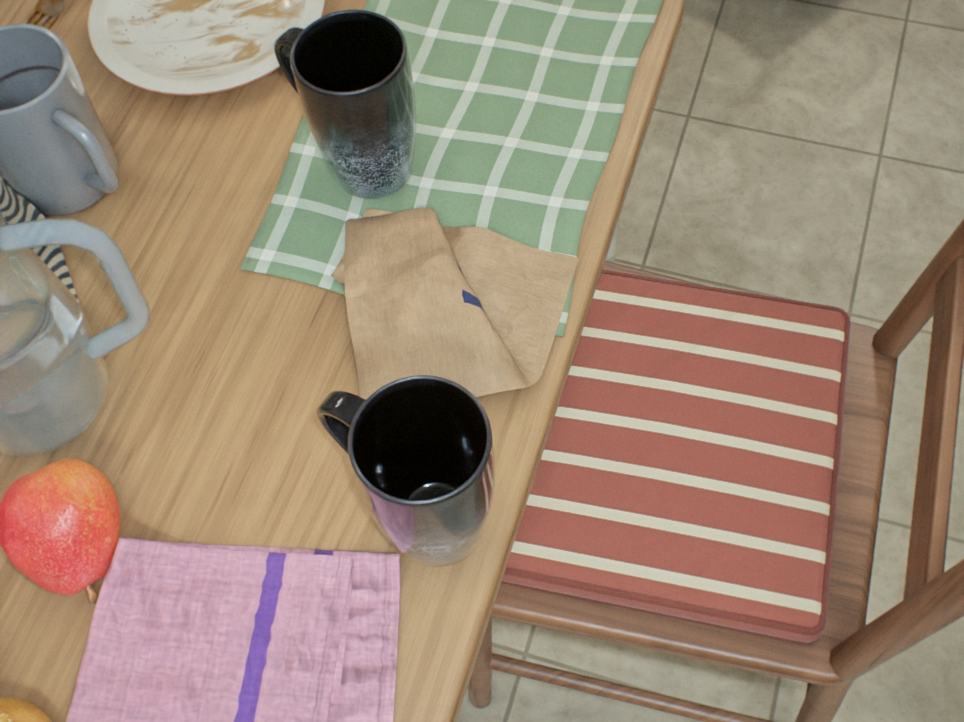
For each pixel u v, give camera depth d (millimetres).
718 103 1873
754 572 975
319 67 824
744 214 1760
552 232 848
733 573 976
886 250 1715
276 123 917
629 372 1072
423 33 957
